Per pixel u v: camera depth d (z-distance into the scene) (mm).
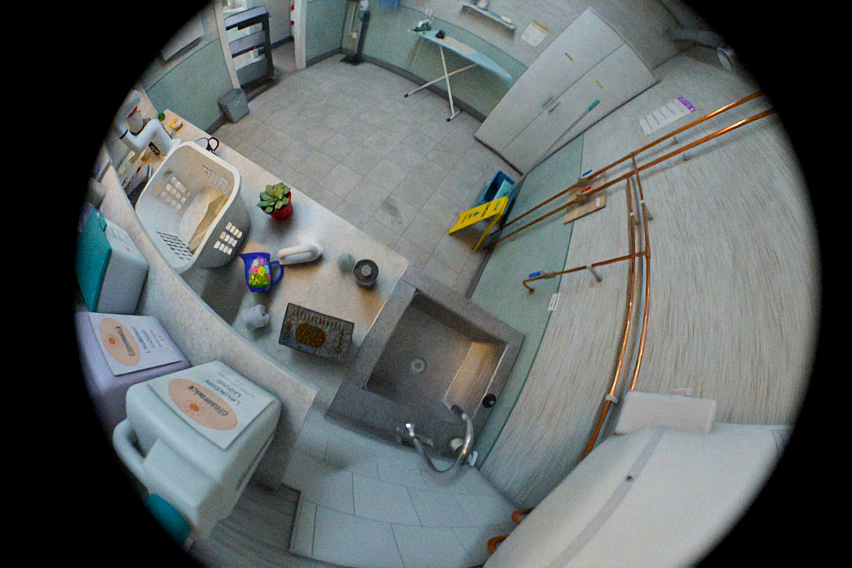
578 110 1302
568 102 1284
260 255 504
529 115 1612
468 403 870
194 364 167
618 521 55
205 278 464
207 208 469
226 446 82
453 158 2051
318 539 133
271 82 1267
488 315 882
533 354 842
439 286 817
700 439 67
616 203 798
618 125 987
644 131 716
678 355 329
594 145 1200
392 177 1765
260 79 1073
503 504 439
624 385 435
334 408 608
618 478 90
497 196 1915
